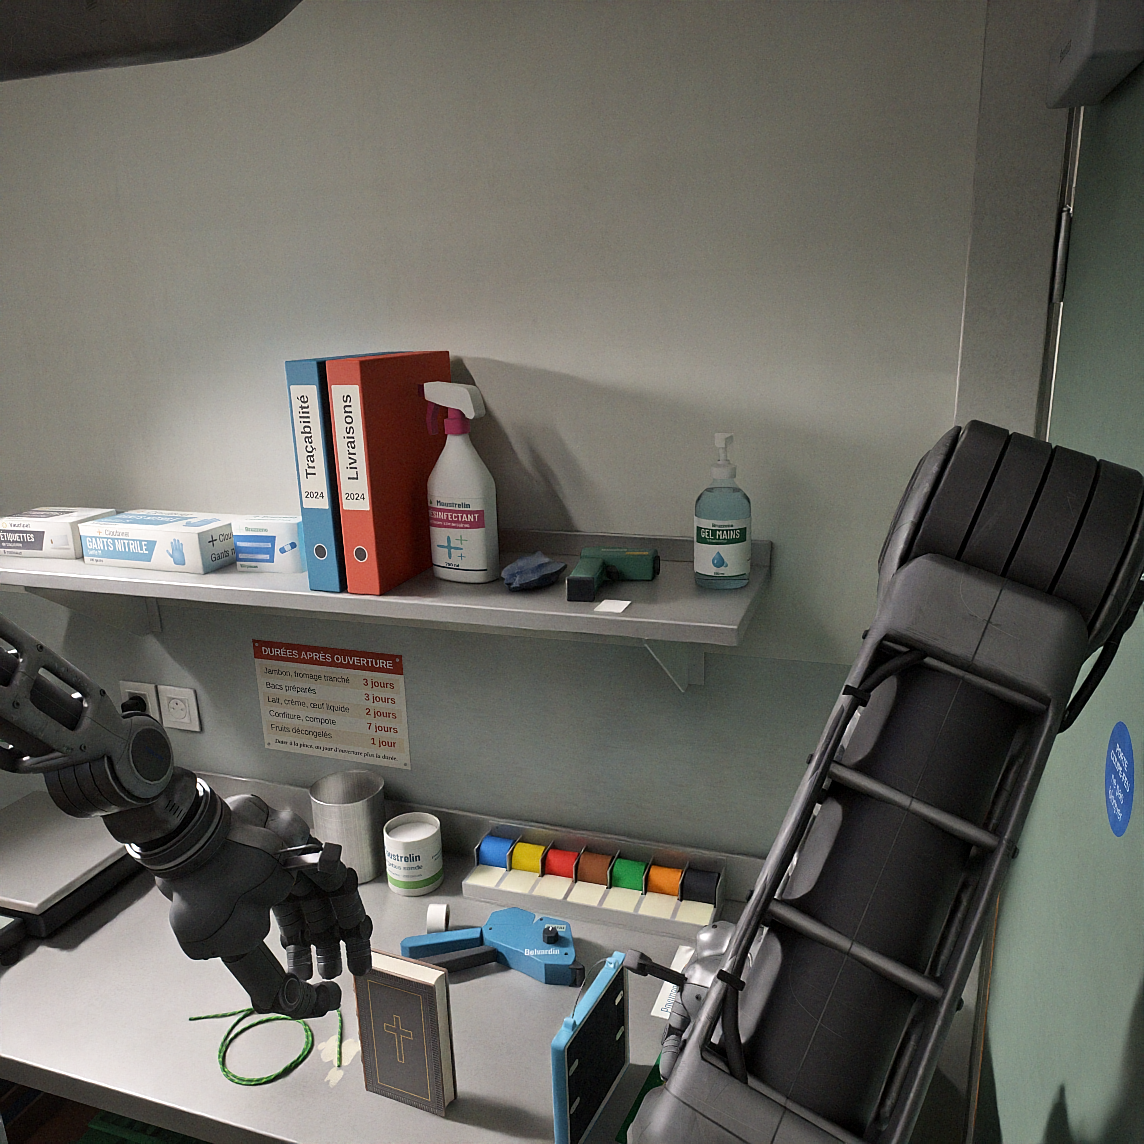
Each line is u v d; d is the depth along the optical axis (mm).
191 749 1779
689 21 1172
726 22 1159
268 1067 1166
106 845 1536
